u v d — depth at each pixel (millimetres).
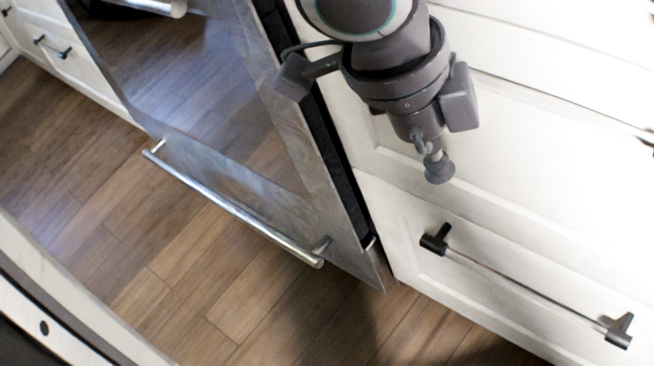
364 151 727
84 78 1614
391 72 324
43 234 1549
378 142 699
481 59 456
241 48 661
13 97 2222
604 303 596
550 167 508
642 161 413
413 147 653
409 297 1100
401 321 1073
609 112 395
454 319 1043
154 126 1247
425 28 321
